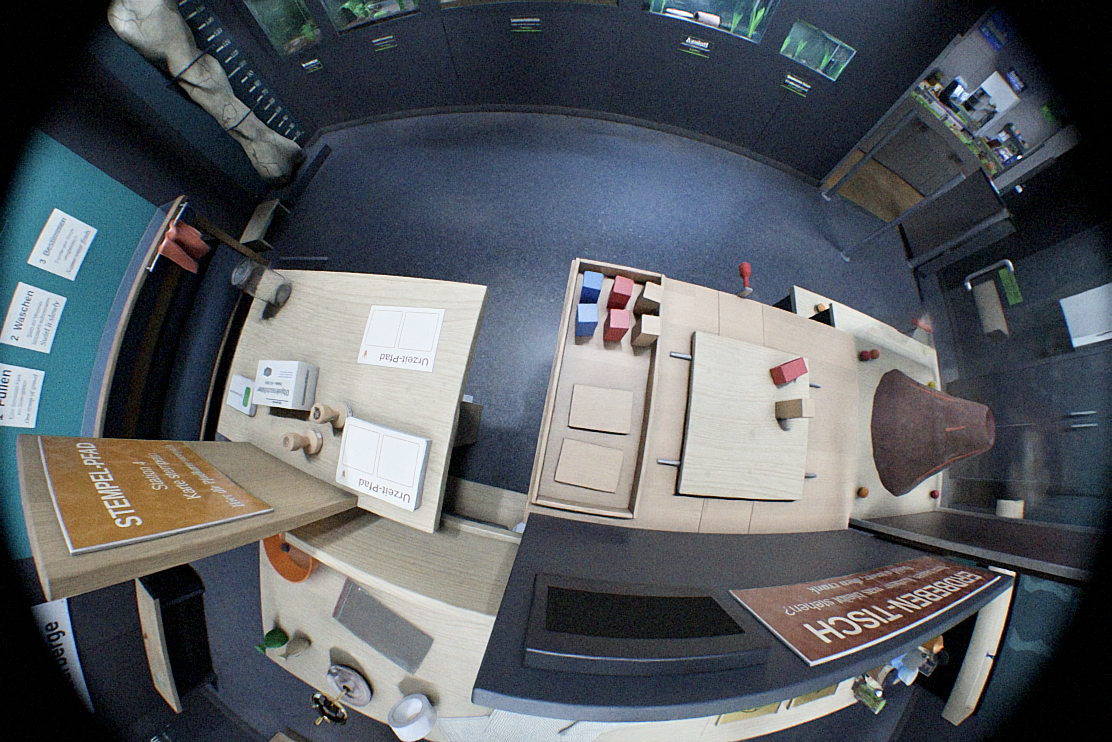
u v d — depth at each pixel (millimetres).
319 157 1640
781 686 108
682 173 1580
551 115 1719
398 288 430
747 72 1044
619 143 1639
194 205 974
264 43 818
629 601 225
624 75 1322
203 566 996
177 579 835
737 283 1400
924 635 95
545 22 1037
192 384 1035
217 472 219
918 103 983
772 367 555
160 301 761
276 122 1322
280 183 1480
